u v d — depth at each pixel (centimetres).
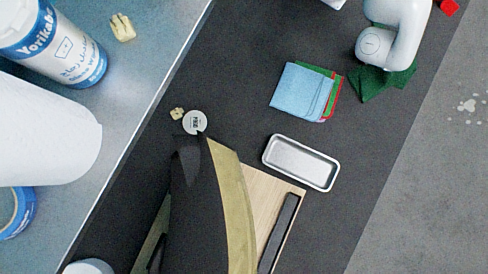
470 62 188.8
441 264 175.2
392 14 56.9
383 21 59.6
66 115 38.5
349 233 89.4
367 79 93.2
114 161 45.8
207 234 56.2
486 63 188.7
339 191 90.8
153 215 90.0
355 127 93.0
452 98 186.2
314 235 89.4
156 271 59.8
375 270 174.8
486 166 181.5
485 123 184.5
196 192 57.1
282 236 86.9
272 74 94.8
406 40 58.4
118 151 45.9
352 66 95.1
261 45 95.9
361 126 93.0
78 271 83.0
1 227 44.7
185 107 93.6
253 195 88.5
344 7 97.3
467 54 189.4
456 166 181.5
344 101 93.9
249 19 96.9
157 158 91.9
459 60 188.9
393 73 93.2
